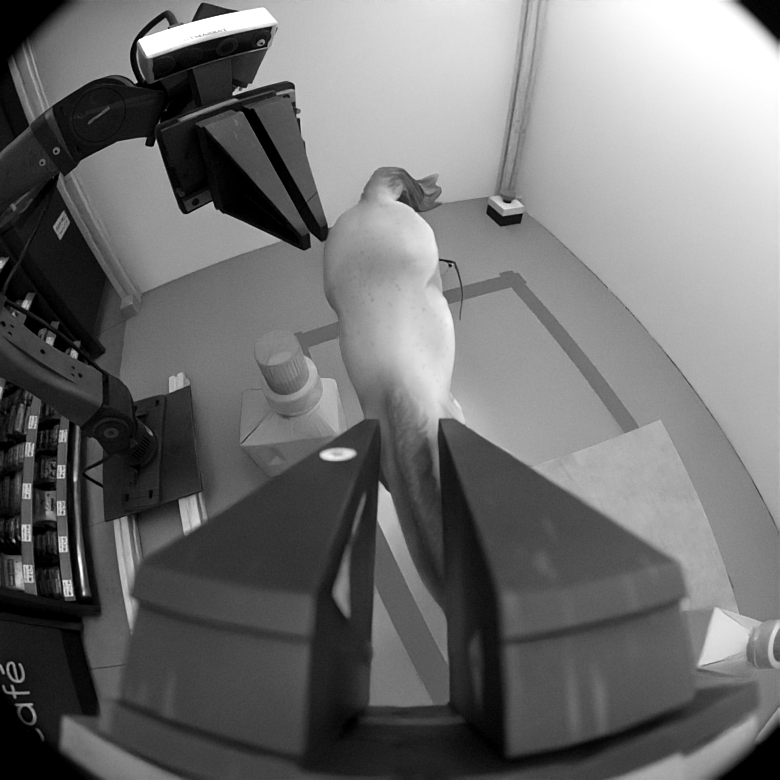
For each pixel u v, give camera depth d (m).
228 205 0.204
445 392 0.145
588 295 0.713
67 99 0.124
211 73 0.159
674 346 0.601
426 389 0.135
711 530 0.423
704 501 0.454
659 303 0.606
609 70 0.446
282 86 0.186
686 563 0.401
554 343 0.635
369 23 0.462
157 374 0.595
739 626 0.225
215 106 0.162
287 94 0.190
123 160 0.478
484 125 0.743
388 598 0.407
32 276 1.049
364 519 0.079
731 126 0.301
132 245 0.627
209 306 0.691
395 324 0.135
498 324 0.658
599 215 0.668
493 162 0.846
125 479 0.433
